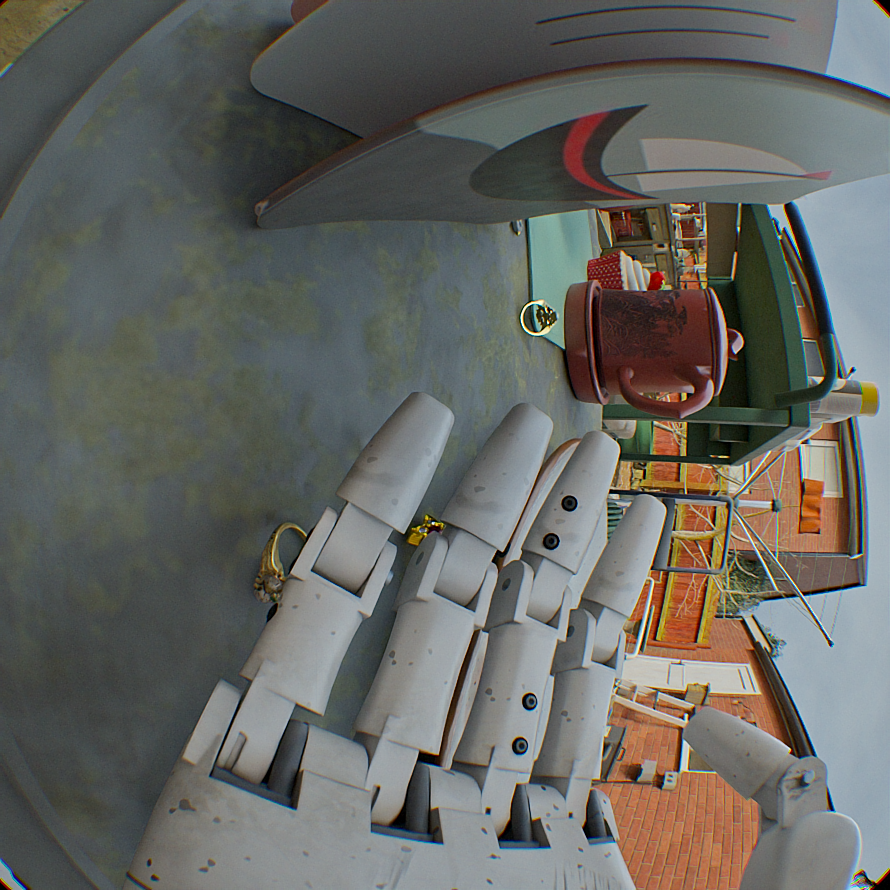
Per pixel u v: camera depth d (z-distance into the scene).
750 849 0.662
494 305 0.187
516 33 0.054
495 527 0.074
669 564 4.943
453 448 0.160
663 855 0.951
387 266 0.122
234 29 0.052
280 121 0.078
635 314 0.257
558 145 0.059
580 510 0.082
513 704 0.059
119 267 0.054
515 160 0.069
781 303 0.486
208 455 0.076
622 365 0.270
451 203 0.111
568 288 0.293
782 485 5.290
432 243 0.142
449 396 0.154
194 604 0.072
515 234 0.210
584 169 0.081
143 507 0.063
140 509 0.062
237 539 0.083
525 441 0.079
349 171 0.057
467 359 0.167
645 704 2.911
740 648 3.924
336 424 0.108
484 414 0.181
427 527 0.135
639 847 1.089
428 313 0.142
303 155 0.087
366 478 0.065
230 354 0.080
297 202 0.067
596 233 0.437
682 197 0.120
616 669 0.074
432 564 0.069
